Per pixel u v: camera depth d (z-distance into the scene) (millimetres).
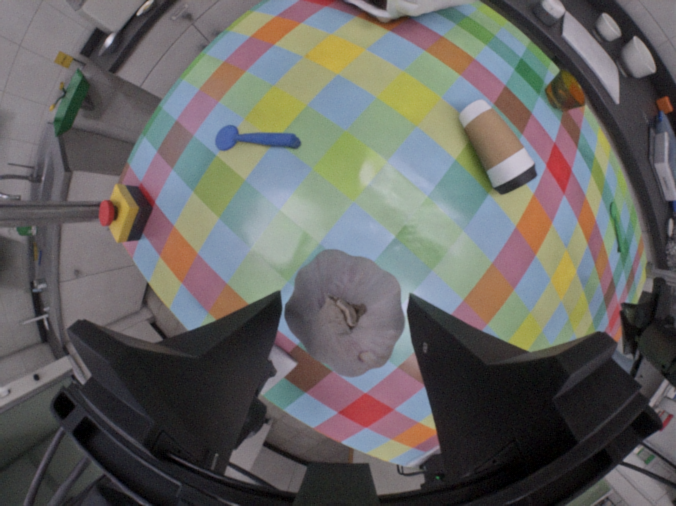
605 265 199
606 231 195
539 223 226
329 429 288
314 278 94
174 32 404
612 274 194
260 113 260
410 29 223
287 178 263
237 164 269
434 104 234
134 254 306
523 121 215
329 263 97
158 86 546
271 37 248
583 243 211
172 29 386
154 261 300
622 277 185
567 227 217
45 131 315
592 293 210
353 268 93
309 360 279
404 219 251
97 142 641
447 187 242
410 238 252
